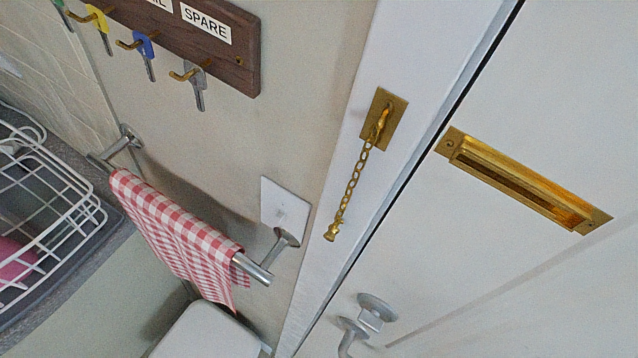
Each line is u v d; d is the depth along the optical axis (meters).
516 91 0.185
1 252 0.527
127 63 0.384
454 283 0.348
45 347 0.706
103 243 0.659
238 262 0.444
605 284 0.242
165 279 1.067
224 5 0.237
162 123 0.444
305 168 0.343
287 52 0.251
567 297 0.273
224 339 1.047
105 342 0.916
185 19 0.261
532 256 0.264
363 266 0.428
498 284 0.311
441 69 0.185
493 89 0.191
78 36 0.391
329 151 0.304
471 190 0.251
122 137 0.514
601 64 0.154
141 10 0.281
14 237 0.630
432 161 0.250
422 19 0.172
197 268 0.536
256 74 0.270
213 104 0.350
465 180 0.247
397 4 0.173
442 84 0.191
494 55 0.178
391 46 0.191
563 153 0.194
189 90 0.355
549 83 0.173
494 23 0.167
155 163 0.563
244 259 0.445
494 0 0.149
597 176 0.192
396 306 0.460
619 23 0.142
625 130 0.167
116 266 0.792
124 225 0.686
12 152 0.714
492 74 0.186
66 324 0.724
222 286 0.563
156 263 0.963
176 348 1.009
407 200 0.295
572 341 0.307
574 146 0.188
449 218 0.284
